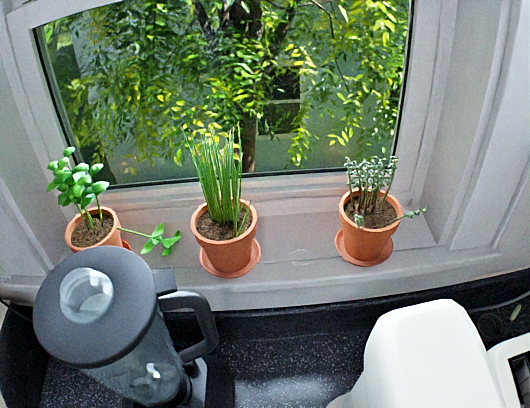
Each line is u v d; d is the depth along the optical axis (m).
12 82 0.410
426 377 0.282
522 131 0.384
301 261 0.550
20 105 0.438
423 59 0.448
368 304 0.628
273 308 0.629
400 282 0.589
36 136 0.480
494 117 0.377
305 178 0.587
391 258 0.543
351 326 0.678
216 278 0.533
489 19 0.319
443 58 0.437
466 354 0.292
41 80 0.427
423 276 0.584
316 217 0.619
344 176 0.588
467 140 0.432
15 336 0.531
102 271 0.325
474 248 0.542
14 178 0.440
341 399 0.553
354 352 0.653
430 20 0.406
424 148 0.545
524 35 0.292
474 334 0.308
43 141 0.494
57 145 0.506
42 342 0.263
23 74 0.413
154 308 0.299
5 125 0.411
